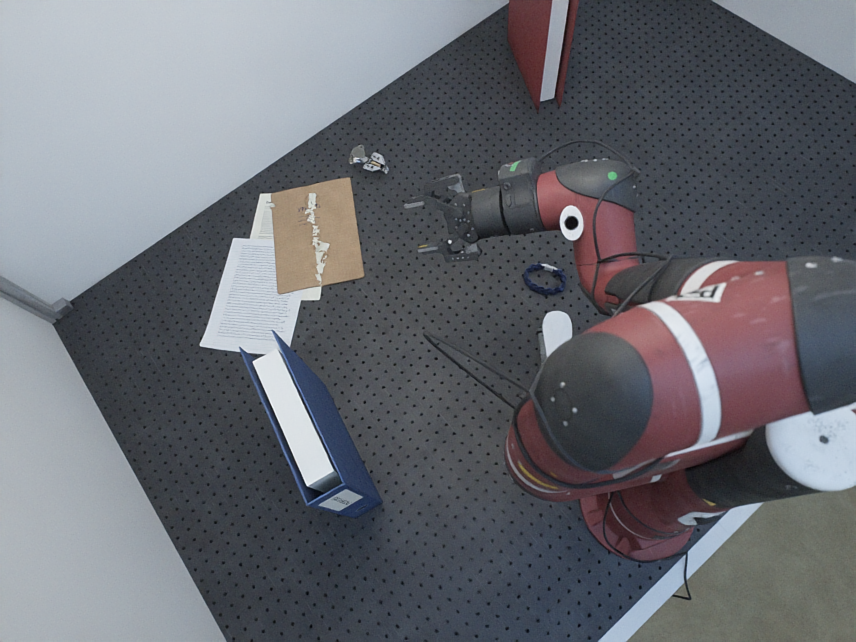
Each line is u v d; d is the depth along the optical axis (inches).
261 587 40.15
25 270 46.52
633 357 13.12
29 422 36.36
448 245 34.29
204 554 41.48
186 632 35.39
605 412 13.48
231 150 51.48
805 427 18.01
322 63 51.14
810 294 13.21
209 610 39.85
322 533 41.21
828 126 50.88
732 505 23.93
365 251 50.64
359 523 41.22
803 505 66.32
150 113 43.80
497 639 37.46
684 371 12.94
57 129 40.10
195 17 40.77
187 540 42.01
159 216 51.53
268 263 51.14
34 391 39.70
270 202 53.96
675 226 48.39
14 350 41.30
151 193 49.17
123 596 32.32
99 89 40.01
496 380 44.52
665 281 20.97
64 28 35.90
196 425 45.62
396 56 56.50
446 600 38.58
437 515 41.33
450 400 44.25
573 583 38.20
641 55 56.61
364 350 46.74
